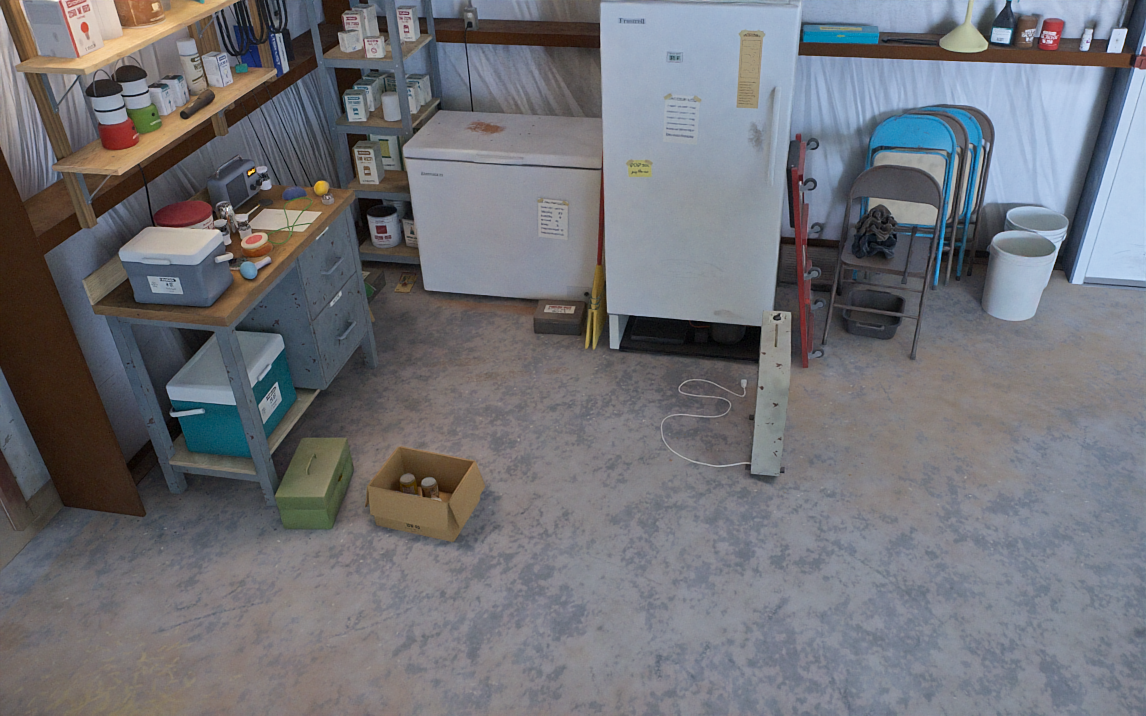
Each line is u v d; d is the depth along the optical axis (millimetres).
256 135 4228
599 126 4860
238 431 3713
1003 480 3852
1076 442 4040
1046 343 4667
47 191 3407
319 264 3959
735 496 3809
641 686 3076
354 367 4626
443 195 4800
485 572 3500
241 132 4540
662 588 3418
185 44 3517
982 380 4424
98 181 3472
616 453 4046
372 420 4273
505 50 5256
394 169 5347
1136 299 4990
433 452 3764
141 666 3185
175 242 3303
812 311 4961
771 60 3663
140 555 3611
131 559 3594
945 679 3073
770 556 3535
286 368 3994
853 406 4281
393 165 5334
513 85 5354
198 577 3511
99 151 3170
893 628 3247
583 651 3196
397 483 3830
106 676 3155
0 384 3552
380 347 4768
